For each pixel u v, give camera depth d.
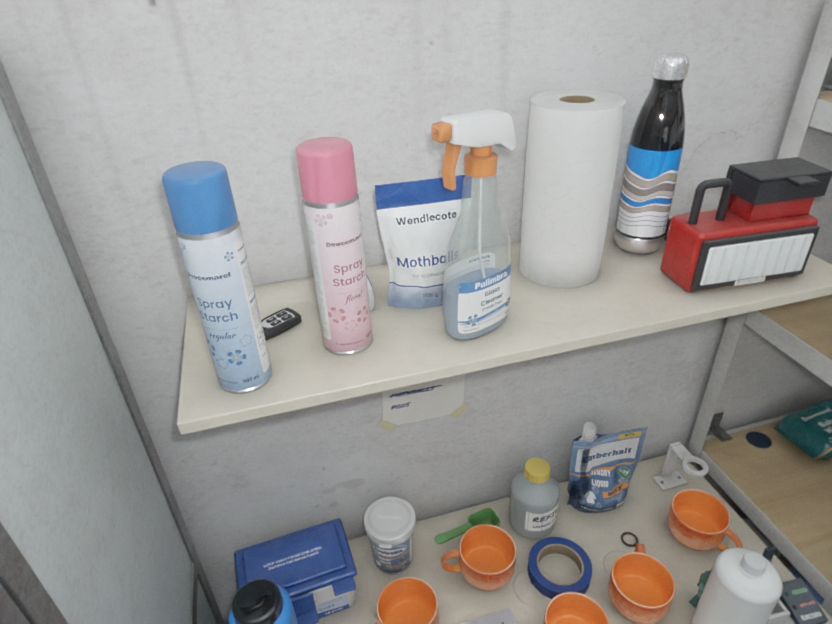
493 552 1.077
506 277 0.664
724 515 1.079
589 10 0.741
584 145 0.666
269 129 0.707
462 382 1.014
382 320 0.722
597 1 0.738
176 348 0.826
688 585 1.025
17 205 0.569
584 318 0.710
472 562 1.061
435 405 1.025
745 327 1.155
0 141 0.558
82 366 0.661
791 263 0.745
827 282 0.760
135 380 0.834
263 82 0.678
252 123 0.698
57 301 0.624
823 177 0.703
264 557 0.976
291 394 0.610
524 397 1.081
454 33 0.709
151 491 0.839
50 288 0.612
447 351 0.664
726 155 0.921
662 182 0.774
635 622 0.974
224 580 1.111
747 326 1.155
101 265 0.736
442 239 0.697
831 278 0.768
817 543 1.051
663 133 0.742
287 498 1.044
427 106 0.747
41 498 0.506
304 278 0.819
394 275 0.726
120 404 0.772
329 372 0.639
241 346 0.585
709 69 0.833
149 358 0.822
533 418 1.118
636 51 0.788
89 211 0.698
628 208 0.811
